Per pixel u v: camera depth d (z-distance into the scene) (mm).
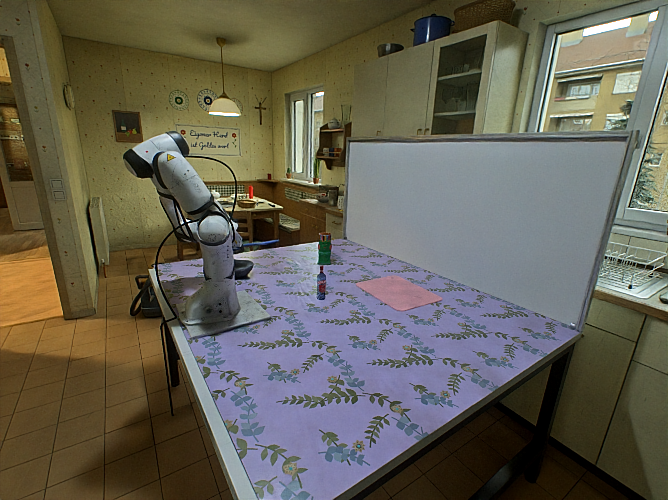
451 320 1325
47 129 2351
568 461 1606
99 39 3771
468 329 1261
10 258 4045
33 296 3084
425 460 1581
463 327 1274
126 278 3582
